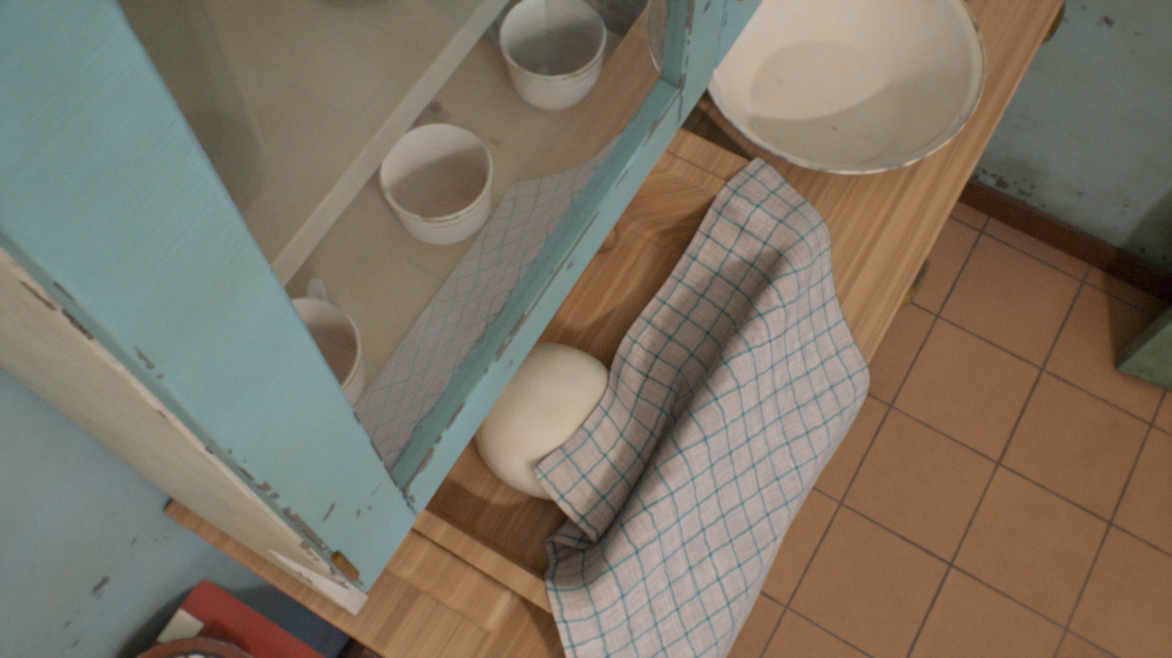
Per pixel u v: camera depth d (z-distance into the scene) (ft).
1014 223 6.851
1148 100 5.572
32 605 2.888
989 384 6.478
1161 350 6.112
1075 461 6.291
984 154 6.548
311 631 5.076
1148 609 5.961
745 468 3.109
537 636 3.099
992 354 6.554
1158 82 5.449
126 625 3.415
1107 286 6.732
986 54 3.893
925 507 6.186
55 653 3.113
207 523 3.228
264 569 3.174
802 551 6.088
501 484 3.213
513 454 3.028
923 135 3.563
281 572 3.171
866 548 6.095
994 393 6.456
